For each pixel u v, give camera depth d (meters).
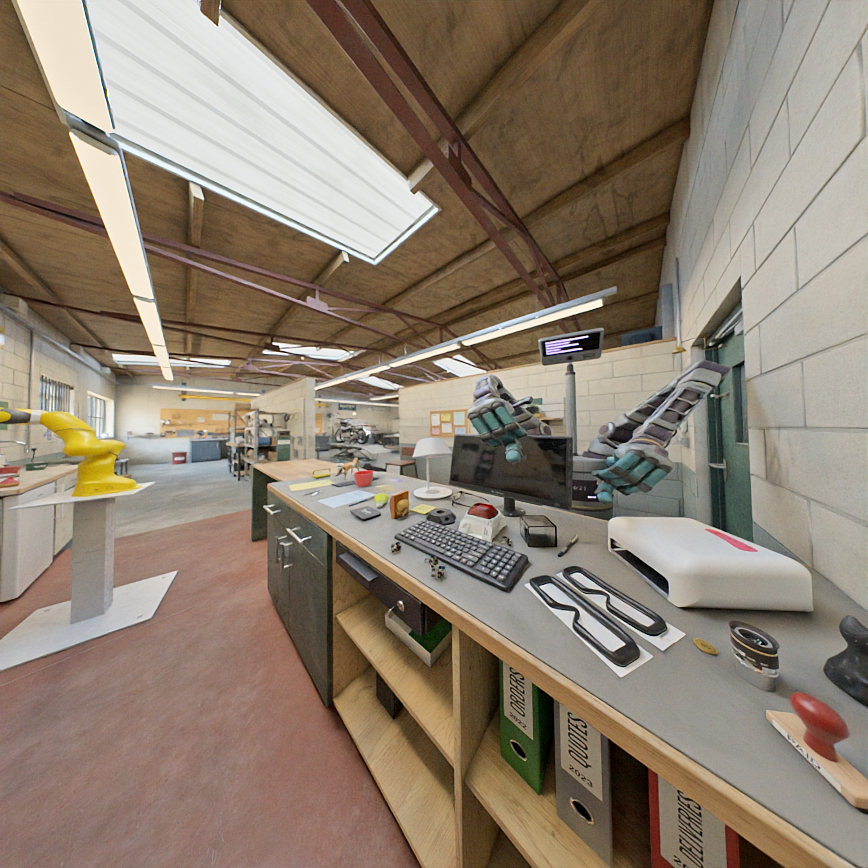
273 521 1.234
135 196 1.537
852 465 0.424
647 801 0.395
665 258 2.519
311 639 0.856
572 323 4.143
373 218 1.966
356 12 0.824
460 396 3.649
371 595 0.881
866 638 0.267
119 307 2.862
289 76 1.055
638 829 0.368
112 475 1.273
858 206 0.396
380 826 0.572
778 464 0.643
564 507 0.664
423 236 2.164
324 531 0.792
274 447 4.673
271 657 0.994
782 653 0.327
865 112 0.382
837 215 0.436
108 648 1.040
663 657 0.322
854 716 0.256
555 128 1.382
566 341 1.182
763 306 0.690
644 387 2.187
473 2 0.915
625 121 1.381
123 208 1.054
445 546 0.598
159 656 1.002
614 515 2.330
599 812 0.345
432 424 4.033
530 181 1.711
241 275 2.474
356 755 0.696
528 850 0.350
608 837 0.338
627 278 3.039
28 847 0.547
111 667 0.958
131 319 2.878
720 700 0.272
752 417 0.778
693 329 1.480
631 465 0.578
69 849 0.544
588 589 0.445
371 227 2.081
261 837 0.558
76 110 0.728
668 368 2.080
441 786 0.585
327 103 1.170
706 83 1.090
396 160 1.473
